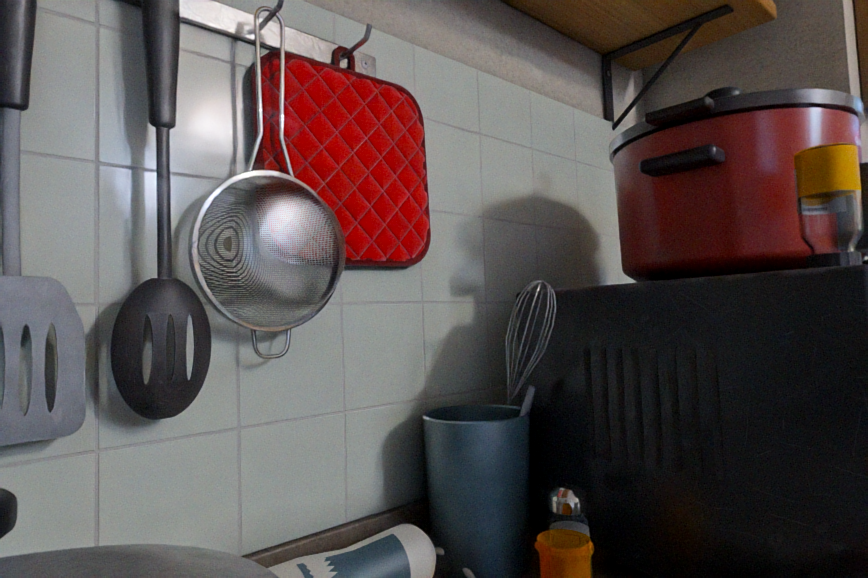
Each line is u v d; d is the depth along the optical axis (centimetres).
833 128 51.1
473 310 64.8
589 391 51.9
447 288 62.3
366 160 54.1
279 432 47.9
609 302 50.5
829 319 38.0
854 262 42.9
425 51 62.5
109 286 40.0
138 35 42.5
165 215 39.7
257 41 46.0
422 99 61.7
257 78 45.9
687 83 93.0
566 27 80.4
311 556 43.4
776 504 40.2
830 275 38.0
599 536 50.9
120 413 39.9
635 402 48.4
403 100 57.9
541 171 75.5
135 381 37.5
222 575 17.5
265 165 47.2
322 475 50.3
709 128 52.5
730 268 52.5
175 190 43.5
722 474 43.0
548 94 79.3
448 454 50.6
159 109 39.8
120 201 40.9
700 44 87.0
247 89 48.1
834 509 37.6
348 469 52.2
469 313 64.3
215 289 45.1
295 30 50.9
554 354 54.9
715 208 52.1
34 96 37.8
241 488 45.4
